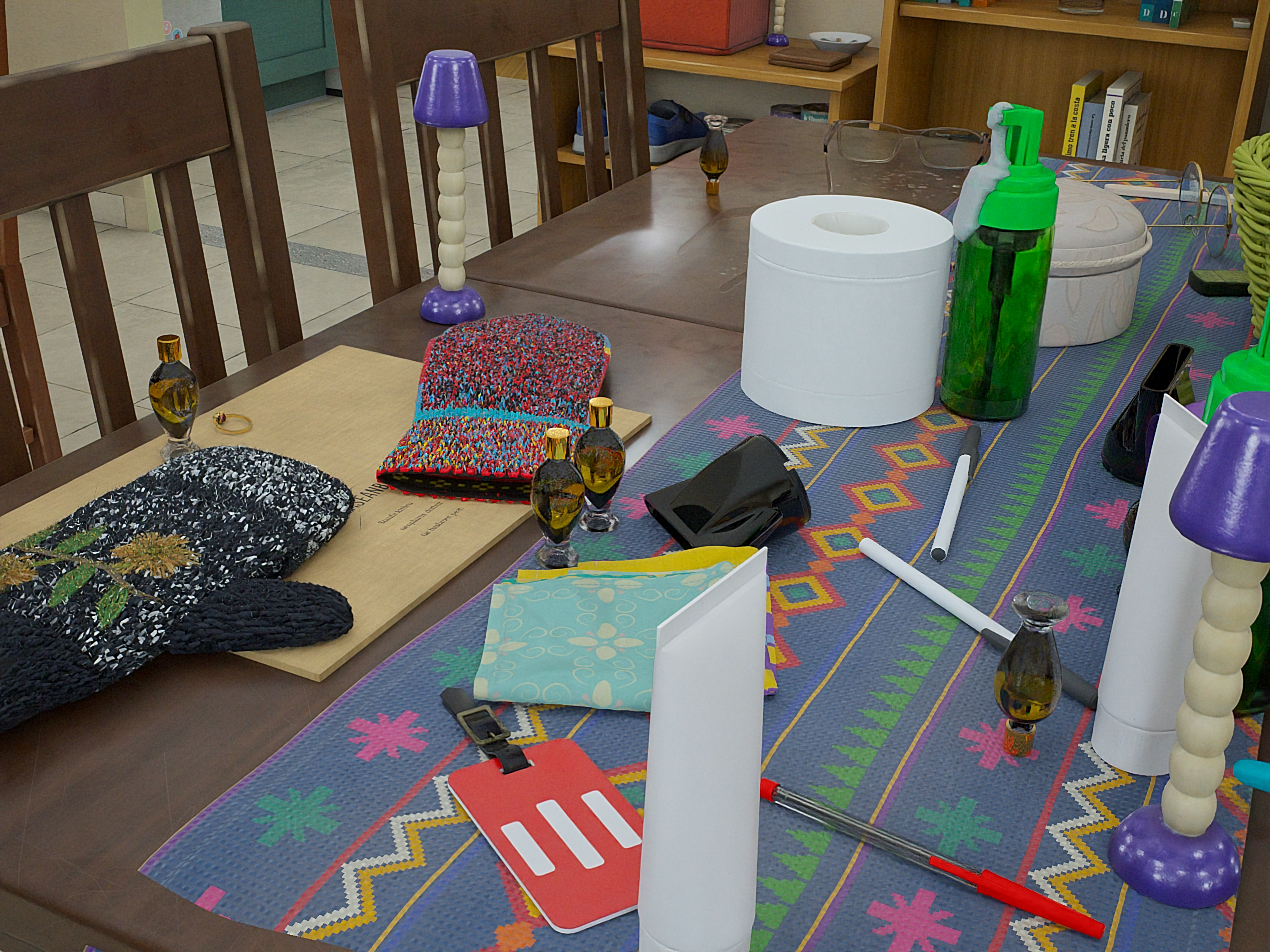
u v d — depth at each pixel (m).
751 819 0.431
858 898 0.492
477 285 1.038
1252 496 0.432
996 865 0.508
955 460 0.799
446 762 0.549
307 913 0.478
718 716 0.406
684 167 1.344
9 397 0.835
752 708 0.420
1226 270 1.076
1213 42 2.186
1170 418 0.530
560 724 0.574
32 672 0.558
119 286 3.275
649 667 0.592
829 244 0.799
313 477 0.697
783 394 0.836
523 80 5.382
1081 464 0.799
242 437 0.794
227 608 0.606
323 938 0.470
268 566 0.641
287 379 0.867
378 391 0.855
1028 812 0.534
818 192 1.281
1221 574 0.457
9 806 0.524
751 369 0.854
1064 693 0.602
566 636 0.613
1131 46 2.466
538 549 0.695
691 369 0.909
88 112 0.858
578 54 1.389
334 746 0.555
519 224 3.780
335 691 0.593
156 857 0.500
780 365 0.831
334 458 0.774
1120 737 0.551
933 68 2.623
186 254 0.947
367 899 0.484
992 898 0.493
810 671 0.612
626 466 0.785
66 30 3.506
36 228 3.636
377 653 0.618
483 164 1.281
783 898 0.491
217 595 0.614
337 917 0.477
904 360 0.822
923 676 0.611
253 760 0.551
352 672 0.605
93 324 0.884
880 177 1.332
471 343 0.860
